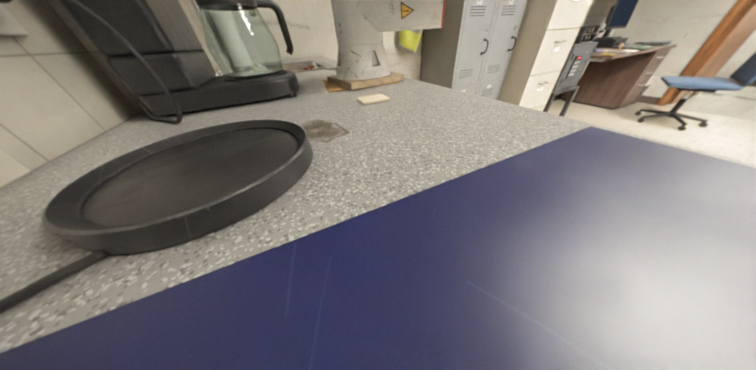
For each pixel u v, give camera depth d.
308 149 0.190
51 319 0.092
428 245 0.112
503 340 0.076
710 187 0.137
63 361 0.078
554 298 0.087
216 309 0.090
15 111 0.217
